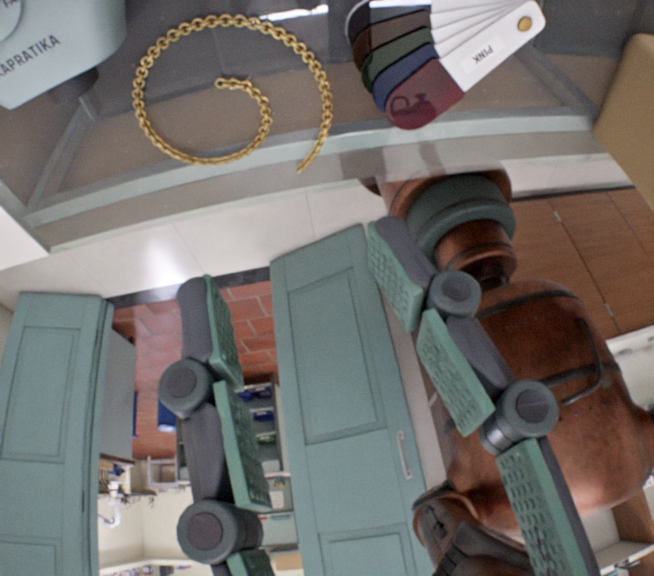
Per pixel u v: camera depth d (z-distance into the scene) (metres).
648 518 0.932
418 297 0.110
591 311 1.312
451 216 0.874
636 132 0.237
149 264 1.734
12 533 1.107
